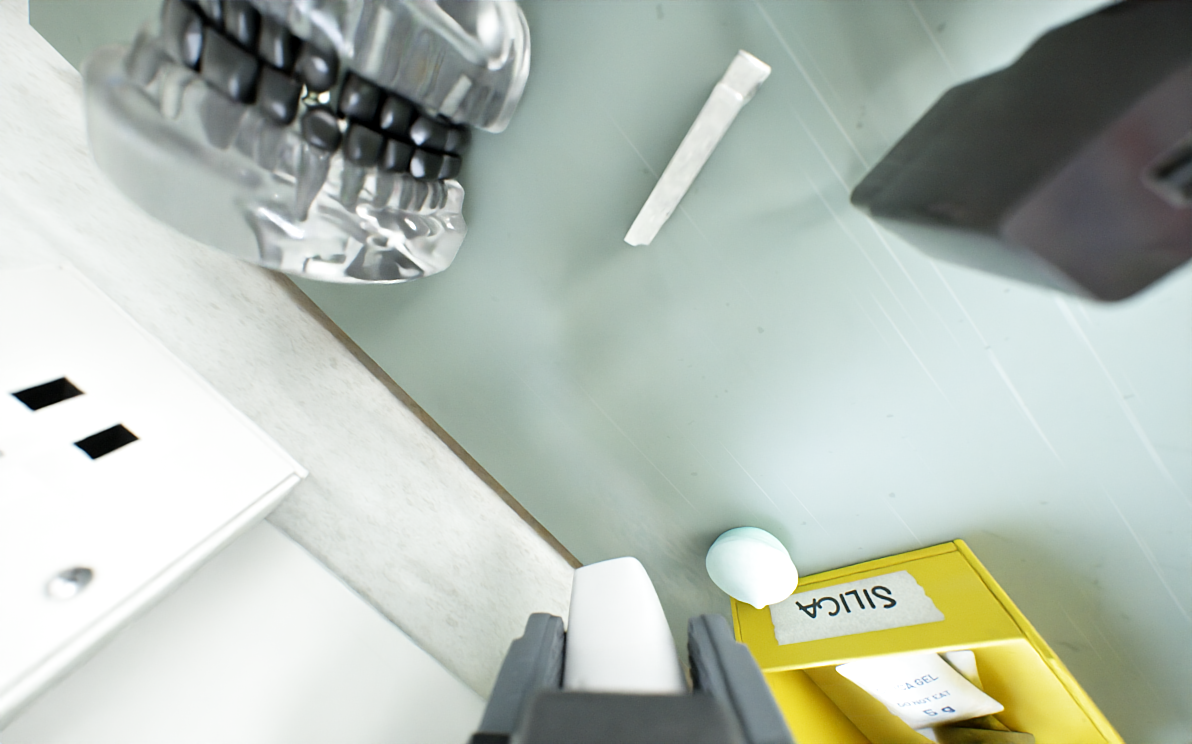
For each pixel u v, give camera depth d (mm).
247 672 101
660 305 137
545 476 192
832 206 110
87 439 83
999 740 156
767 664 156
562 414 172
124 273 152
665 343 143
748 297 127
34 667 64
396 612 154
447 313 165
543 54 113
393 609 154
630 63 108
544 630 108
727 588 162
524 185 132
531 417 178
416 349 179
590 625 112
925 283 112
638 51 107
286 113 78
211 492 91
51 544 71
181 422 94
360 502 168
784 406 140
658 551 193
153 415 91
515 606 193
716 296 130
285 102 77
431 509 190
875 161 103
